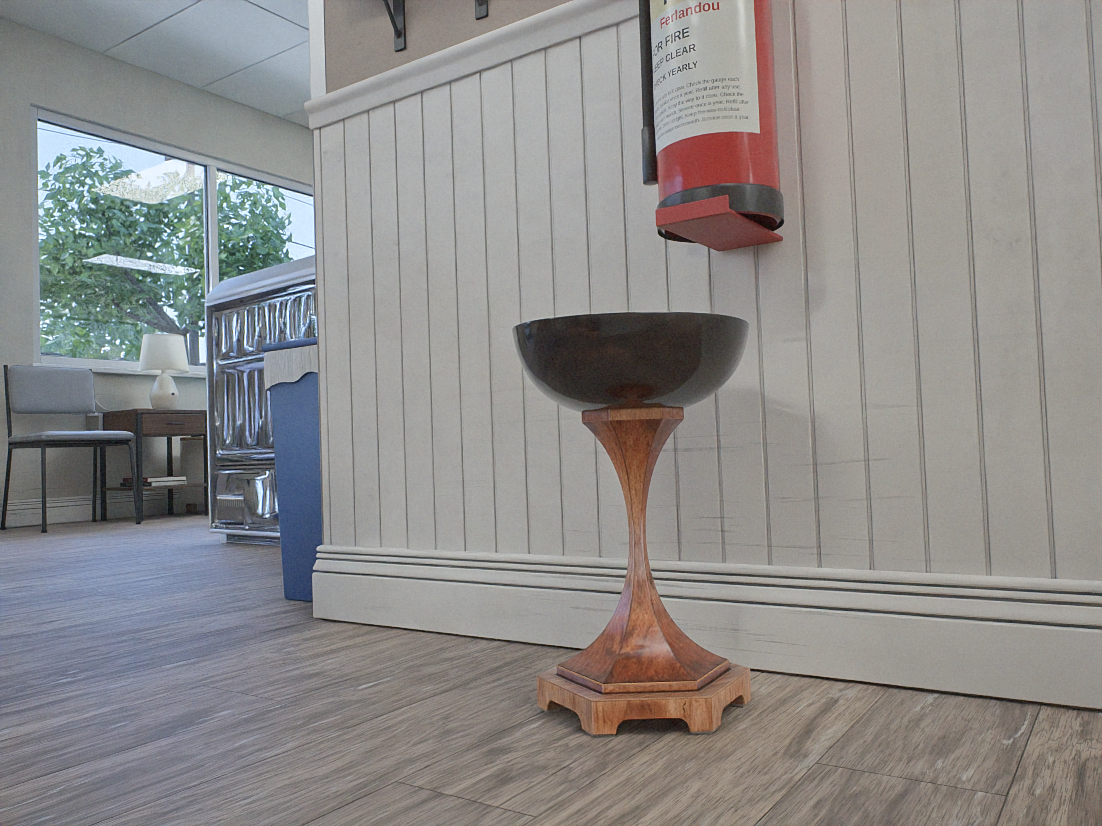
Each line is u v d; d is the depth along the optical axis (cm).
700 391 94.0
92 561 269.2
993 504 97.7
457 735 91.0
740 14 100.0
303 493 178.6
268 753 87.5
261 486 294.8
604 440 99.0
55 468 455.6
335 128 159.3
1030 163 96.3
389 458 150.5
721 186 98.7
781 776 76.7
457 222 142.6
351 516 155.7
